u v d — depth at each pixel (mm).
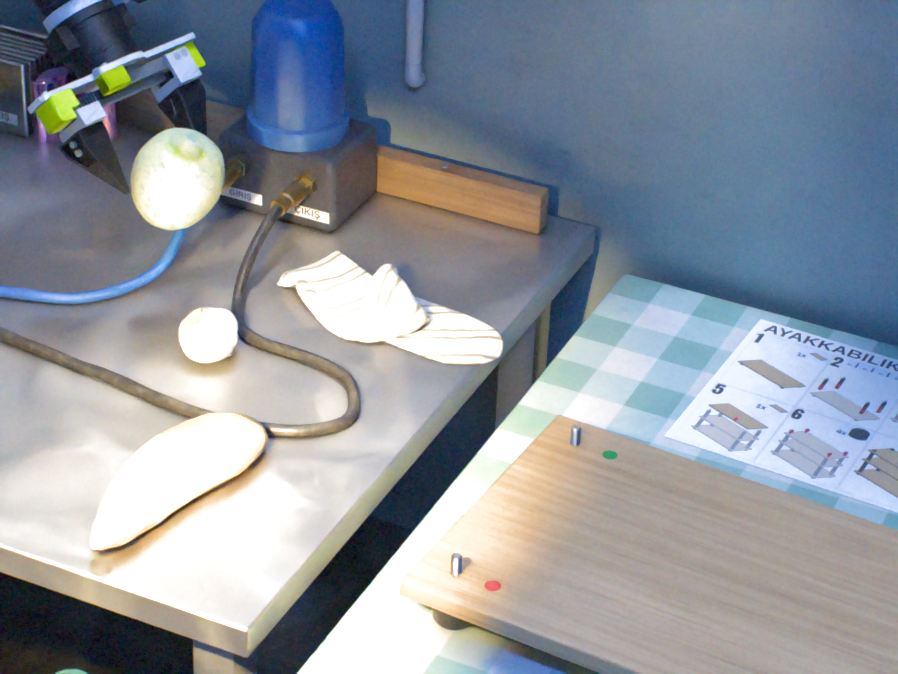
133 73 1890
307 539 1749
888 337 2089
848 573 1729
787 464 1915
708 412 1973
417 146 2210
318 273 2055
